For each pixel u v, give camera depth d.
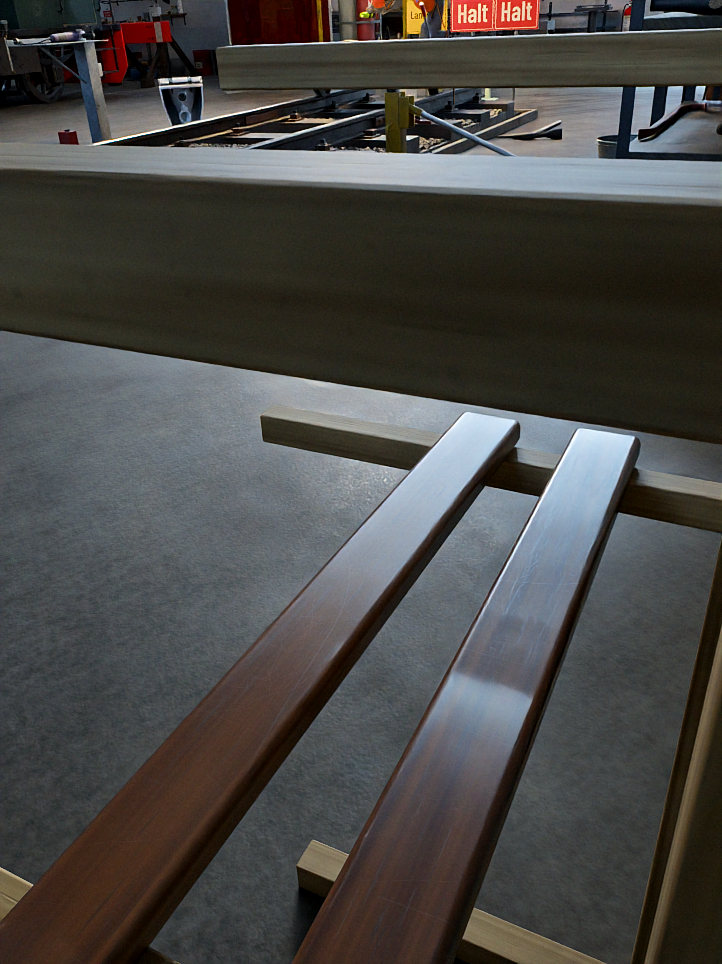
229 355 0.108
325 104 6.883
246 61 0.512
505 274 0.086
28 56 9.985
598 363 0.086
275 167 0.102
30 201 0.111
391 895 0.273
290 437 0.644
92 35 5.314
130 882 0.282
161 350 0.113
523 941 0.853
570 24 11.905
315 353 0.101
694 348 0.081
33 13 9.921
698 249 0.076
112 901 0.276
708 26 2.145
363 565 0.436
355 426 0.622
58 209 0.109
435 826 0.295
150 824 0.301
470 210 0.084
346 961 0.255
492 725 0.335
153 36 12.422
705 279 0.077
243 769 0.322
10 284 0.120
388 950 0.257
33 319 0.122
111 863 0.288
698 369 0.081
